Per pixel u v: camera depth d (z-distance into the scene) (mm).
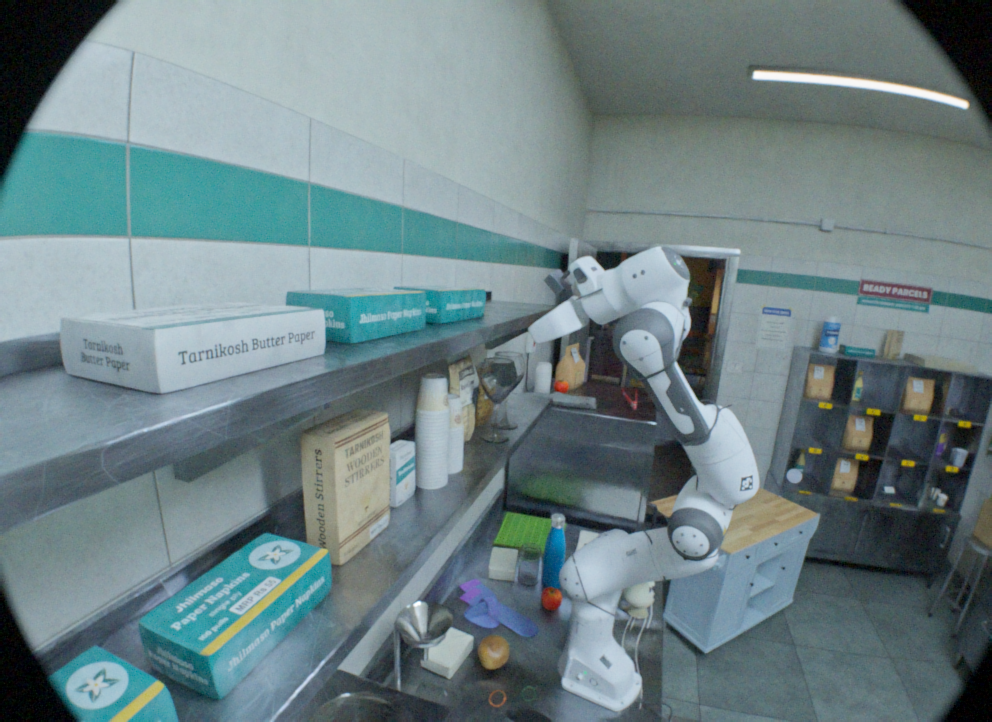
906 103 2233
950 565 2994
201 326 356
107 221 434
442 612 1045
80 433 248
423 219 1092
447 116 1143
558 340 2974
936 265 2781
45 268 381
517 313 1144
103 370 345
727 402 3370
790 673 2229
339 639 512
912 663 2218
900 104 2269
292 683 445
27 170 341
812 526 2561
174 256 518
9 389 311
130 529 500
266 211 645
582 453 1931
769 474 3305
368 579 621
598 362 8307
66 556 424
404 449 812
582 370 2321
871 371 3024
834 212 2914
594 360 8320
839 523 2972
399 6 868
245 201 606
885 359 2814
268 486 720
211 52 513
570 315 879
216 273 580
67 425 257
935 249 2763
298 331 467
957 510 2719
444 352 682
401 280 1033
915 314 2881
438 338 675
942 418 2641
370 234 899
